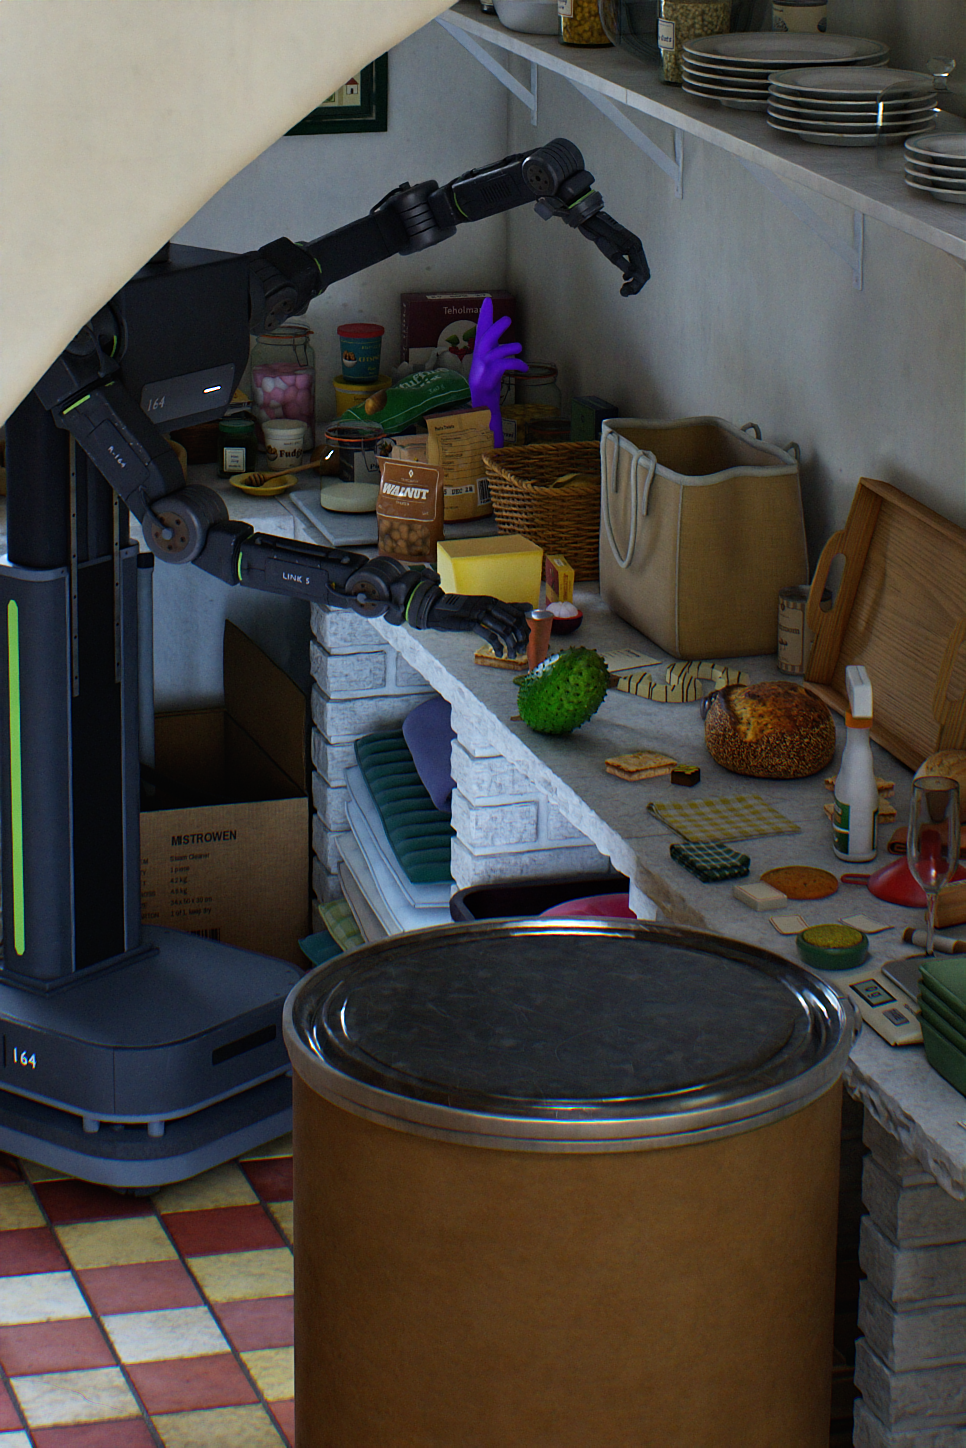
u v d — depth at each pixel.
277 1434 5.211
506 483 6.370
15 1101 6.017
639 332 6.725
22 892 6.060
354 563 5.580
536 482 6.529
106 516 6.054
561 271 7.103
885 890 4.920
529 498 6.288
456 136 7.343
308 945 6.587
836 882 4.958
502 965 4.348
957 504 5.507
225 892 6.792
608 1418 3.995
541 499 6.267
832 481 5.938
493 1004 4.237
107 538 6.061
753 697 5.427
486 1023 4.185
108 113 1.644
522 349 7.336
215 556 5.651
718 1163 3.985
